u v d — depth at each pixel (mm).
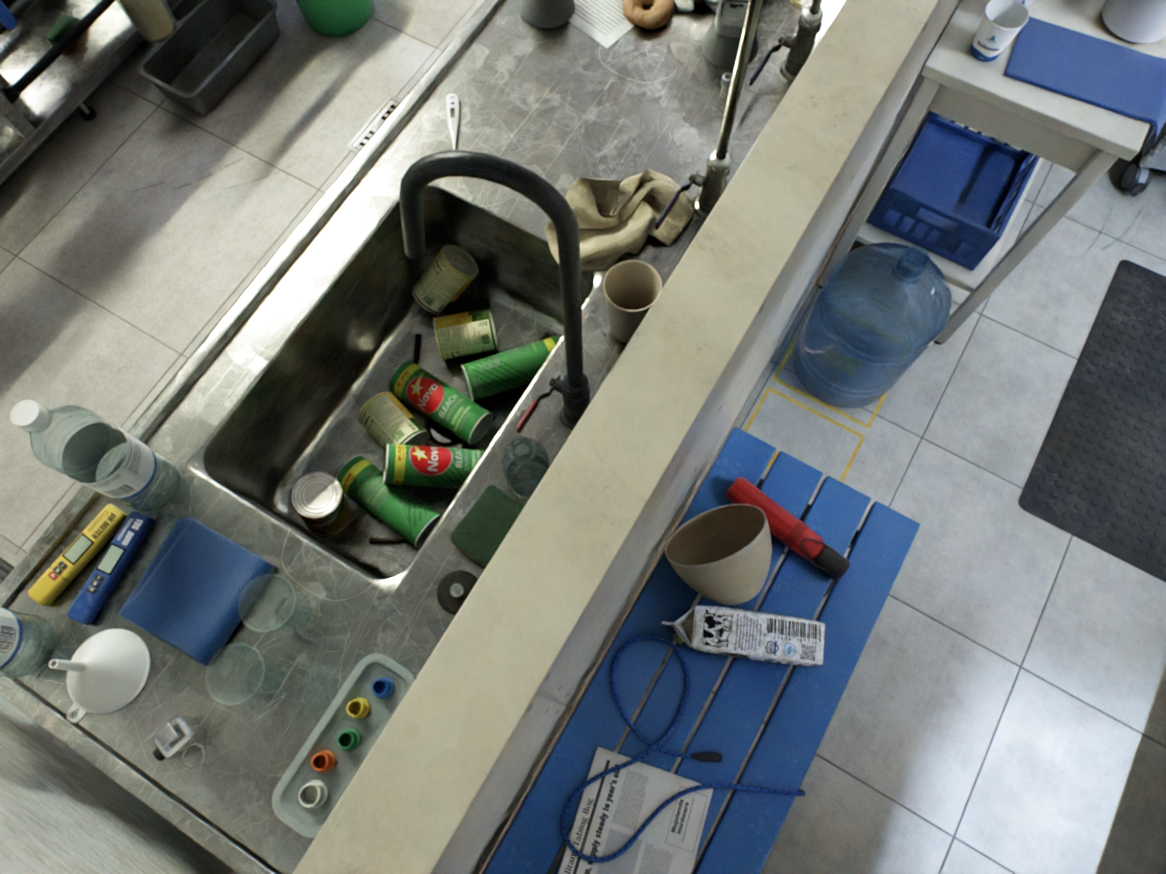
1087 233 2135
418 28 2428
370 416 1317
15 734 1055
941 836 1649
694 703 1332
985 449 1934
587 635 857
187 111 2336
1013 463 1920
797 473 1465
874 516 1434
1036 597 1811
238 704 1000
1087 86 1348
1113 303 2056
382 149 1291
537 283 1365
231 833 948
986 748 1705
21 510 1929
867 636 1363
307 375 1267
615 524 630
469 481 1097
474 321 1365
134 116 2334
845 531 1426
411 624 1032
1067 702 1734
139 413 2010
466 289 1472
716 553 1413
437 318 1380
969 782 1683
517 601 611
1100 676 1750
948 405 1975
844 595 1388
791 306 1507
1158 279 2078
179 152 2286
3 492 1946
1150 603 1802
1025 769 1690
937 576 1832
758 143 753
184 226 2199
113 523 1065
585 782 1283
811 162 745
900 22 800
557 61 1346
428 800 565
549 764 1304
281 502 1334
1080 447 1925
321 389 1325
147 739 987
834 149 749
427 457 1262
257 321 1189
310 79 2368
